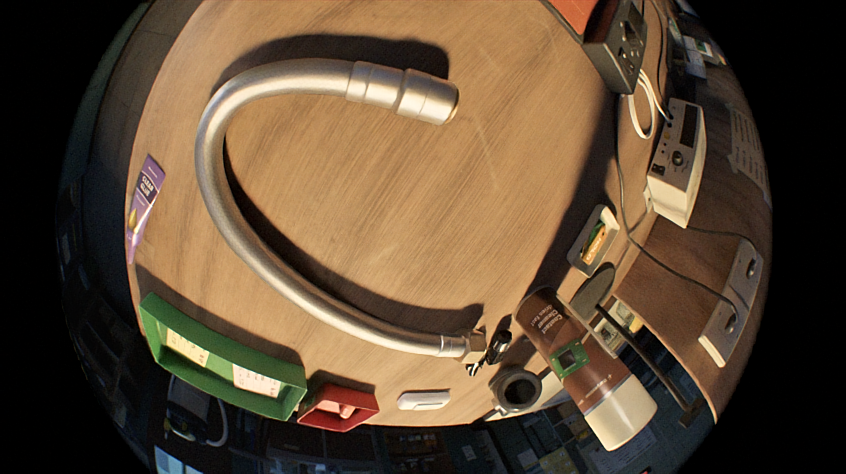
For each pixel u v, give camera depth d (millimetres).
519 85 141
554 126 160
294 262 160
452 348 200
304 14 90
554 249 216
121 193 513
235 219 120
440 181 160
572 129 165
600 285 267
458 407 335
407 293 193
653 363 158
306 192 142
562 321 187
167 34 290
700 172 157
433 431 2006
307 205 146
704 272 155
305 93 107
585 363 143
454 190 165
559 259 225
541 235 203
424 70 126
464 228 180
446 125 145
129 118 390
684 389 672
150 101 72
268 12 81
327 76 97
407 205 162
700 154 140
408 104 111
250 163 124
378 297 189
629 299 282
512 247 200
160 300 132
